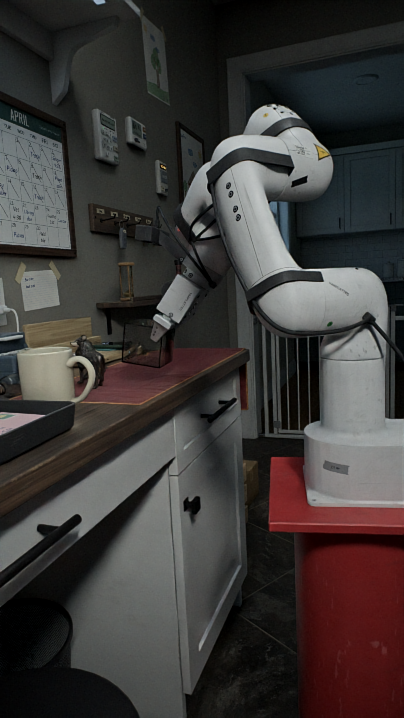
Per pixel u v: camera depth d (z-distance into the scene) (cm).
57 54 136.2
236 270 57.8
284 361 464.3
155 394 84.5
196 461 105.7
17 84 126.1
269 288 54.6
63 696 61.5
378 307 59.0
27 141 128.0
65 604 111.0
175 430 95.0
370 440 60.2
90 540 105.8
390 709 62.4
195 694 115.9
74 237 146.5
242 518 140.2
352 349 59.3
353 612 60.4
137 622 104.9
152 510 99.3
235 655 127.4
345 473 59.6
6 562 52.5
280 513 58.9
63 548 61.9
